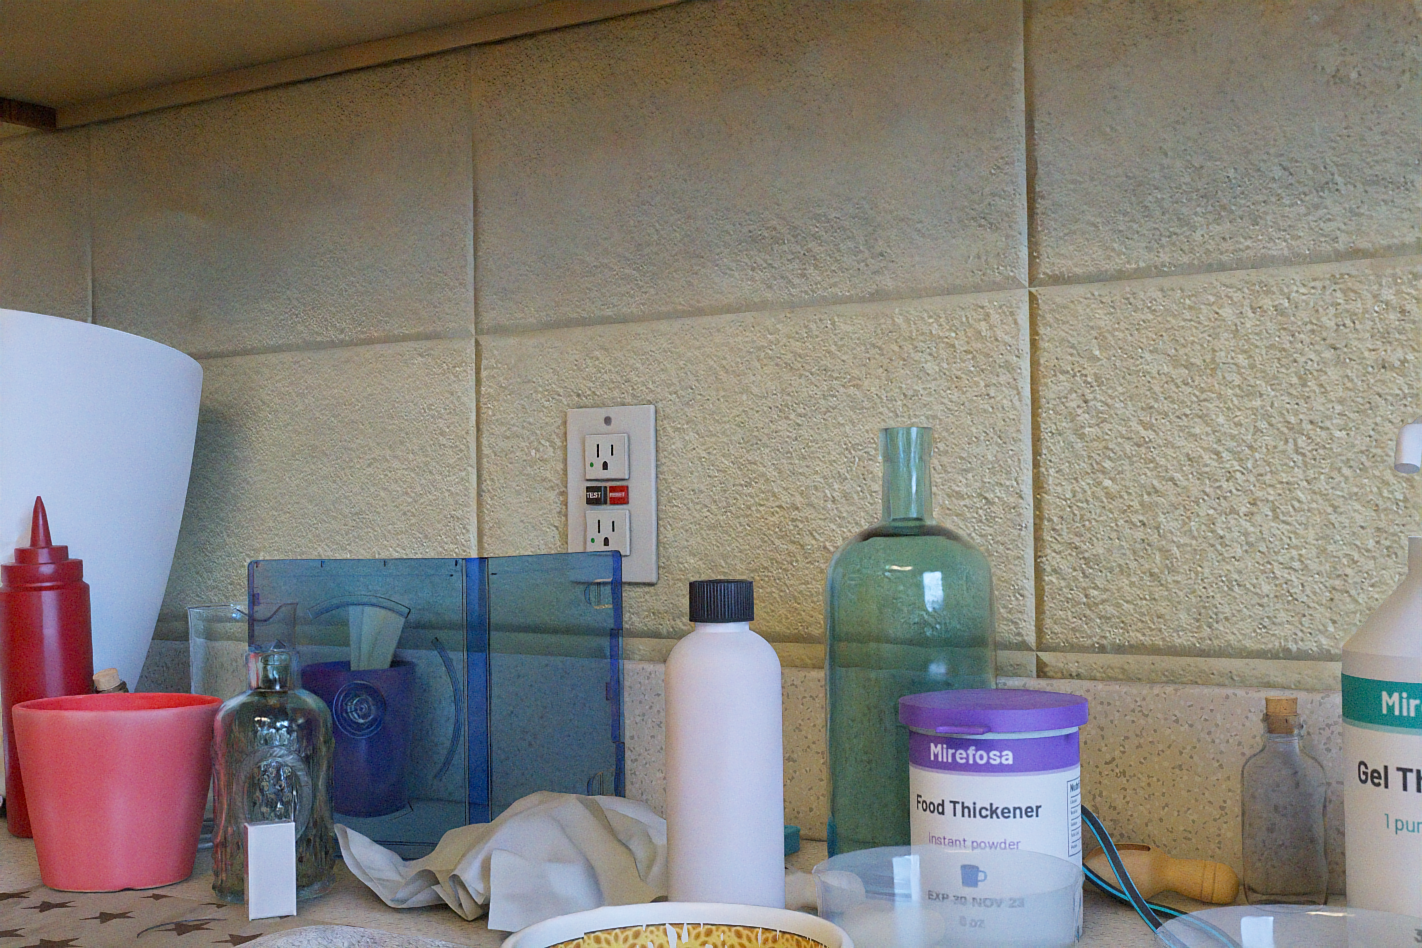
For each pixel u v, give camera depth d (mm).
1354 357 888
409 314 1238
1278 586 907
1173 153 940
